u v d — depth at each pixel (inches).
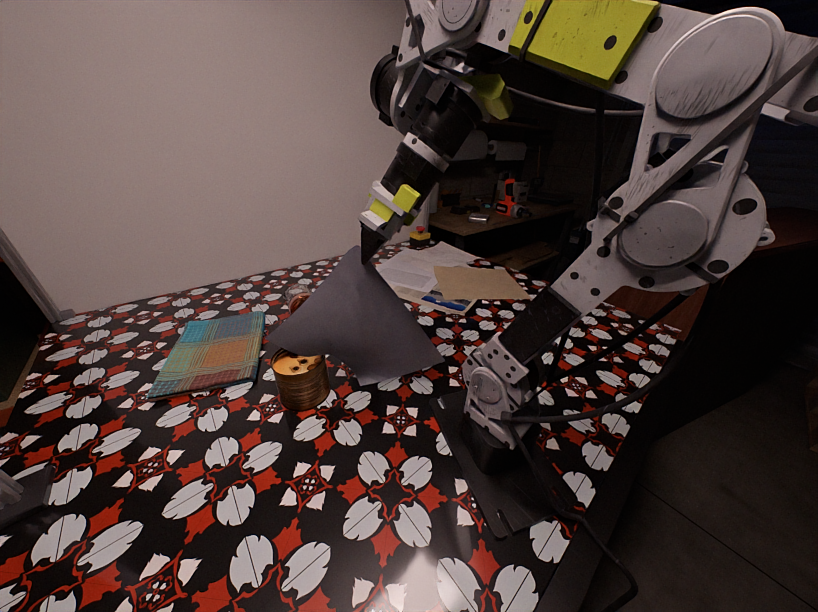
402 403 19.24
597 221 8.08
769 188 71.42
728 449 54.12
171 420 17.40
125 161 25.02
